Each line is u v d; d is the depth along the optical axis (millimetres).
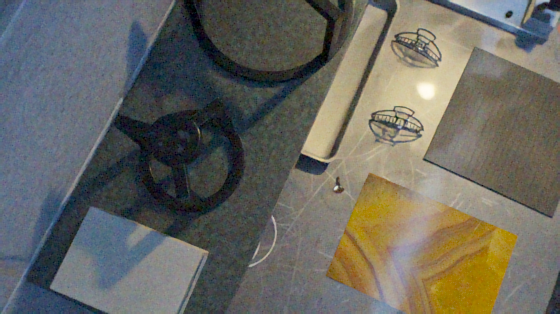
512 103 978
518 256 924
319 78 549
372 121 976
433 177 953
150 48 561
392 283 911
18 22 348
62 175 494
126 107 541
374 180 950
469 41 1010
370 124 975
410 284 911
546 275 917
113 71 501
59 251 510
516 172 951
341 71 996
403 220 935
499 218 938
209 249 511
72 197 522
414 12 1023
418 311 902
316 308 904
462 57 1003
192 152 434
